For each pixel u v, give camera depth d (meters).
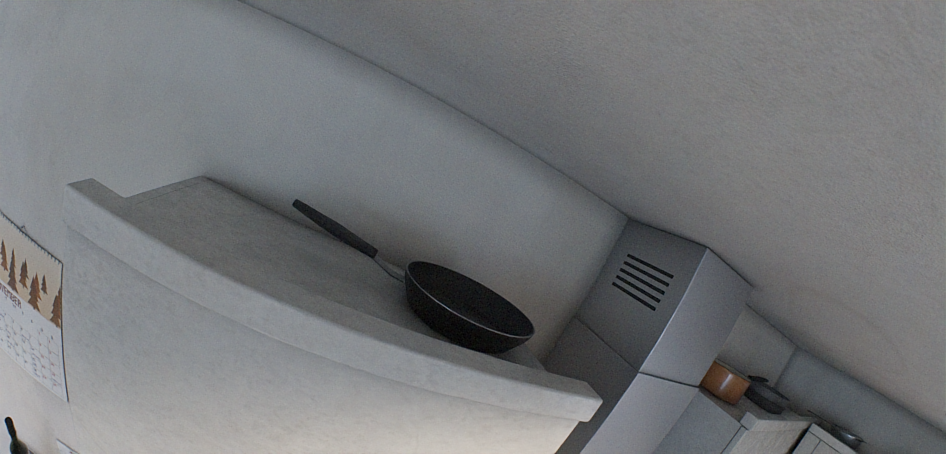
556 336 0.742
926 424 0.464
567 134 0.387
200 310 0.236
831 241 0.196
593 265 0.725
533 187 0.646
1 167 0.302
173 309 0.229
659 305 0.560
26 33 0.264
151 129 0.434
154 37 0.396
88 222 0.180
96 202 0.183
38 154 0.346
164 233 0.220
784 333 1.058
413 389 0.306
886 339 0.262
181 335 0.234
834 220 0.169
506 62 0.274
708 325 0.568
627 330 0.599
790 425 0.719
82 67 0.352
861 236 0.154
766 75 0.113
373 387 0.294
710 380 0.802
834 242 0.193
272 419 0.274
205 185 0.451
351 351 0.268
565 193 0.667
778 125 0.137
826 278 0.269
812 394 1.070
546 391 0.335
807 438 0.829
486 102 0.433
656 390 0.559
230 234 0.366
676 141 0.239
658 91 0.188
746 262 0.450
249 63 0.464
